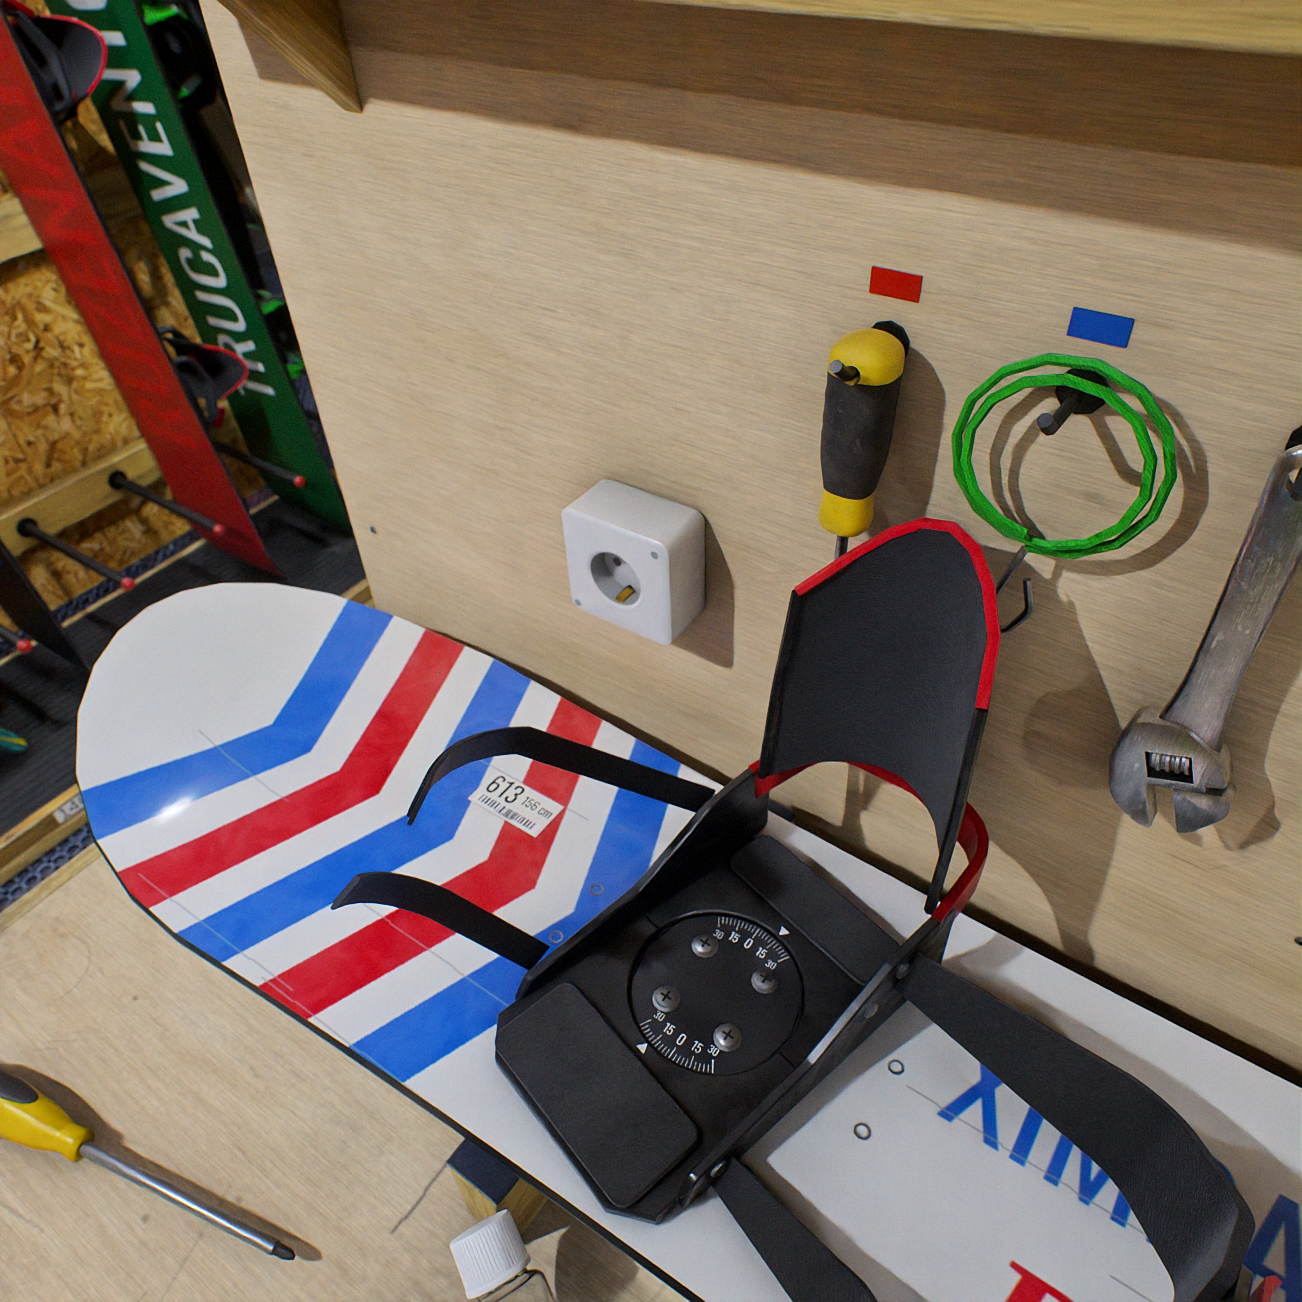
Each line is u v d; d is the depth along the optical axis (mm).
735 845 631
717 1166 482
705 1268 469
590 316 572
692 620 646
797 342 502
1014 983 567
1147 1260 464
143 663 734
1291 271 364
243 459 2298
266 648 774
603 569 644
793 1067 525
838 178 442
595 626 743
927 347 463
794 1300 450
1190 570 451
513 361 630
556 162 524
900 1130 511
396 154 588
